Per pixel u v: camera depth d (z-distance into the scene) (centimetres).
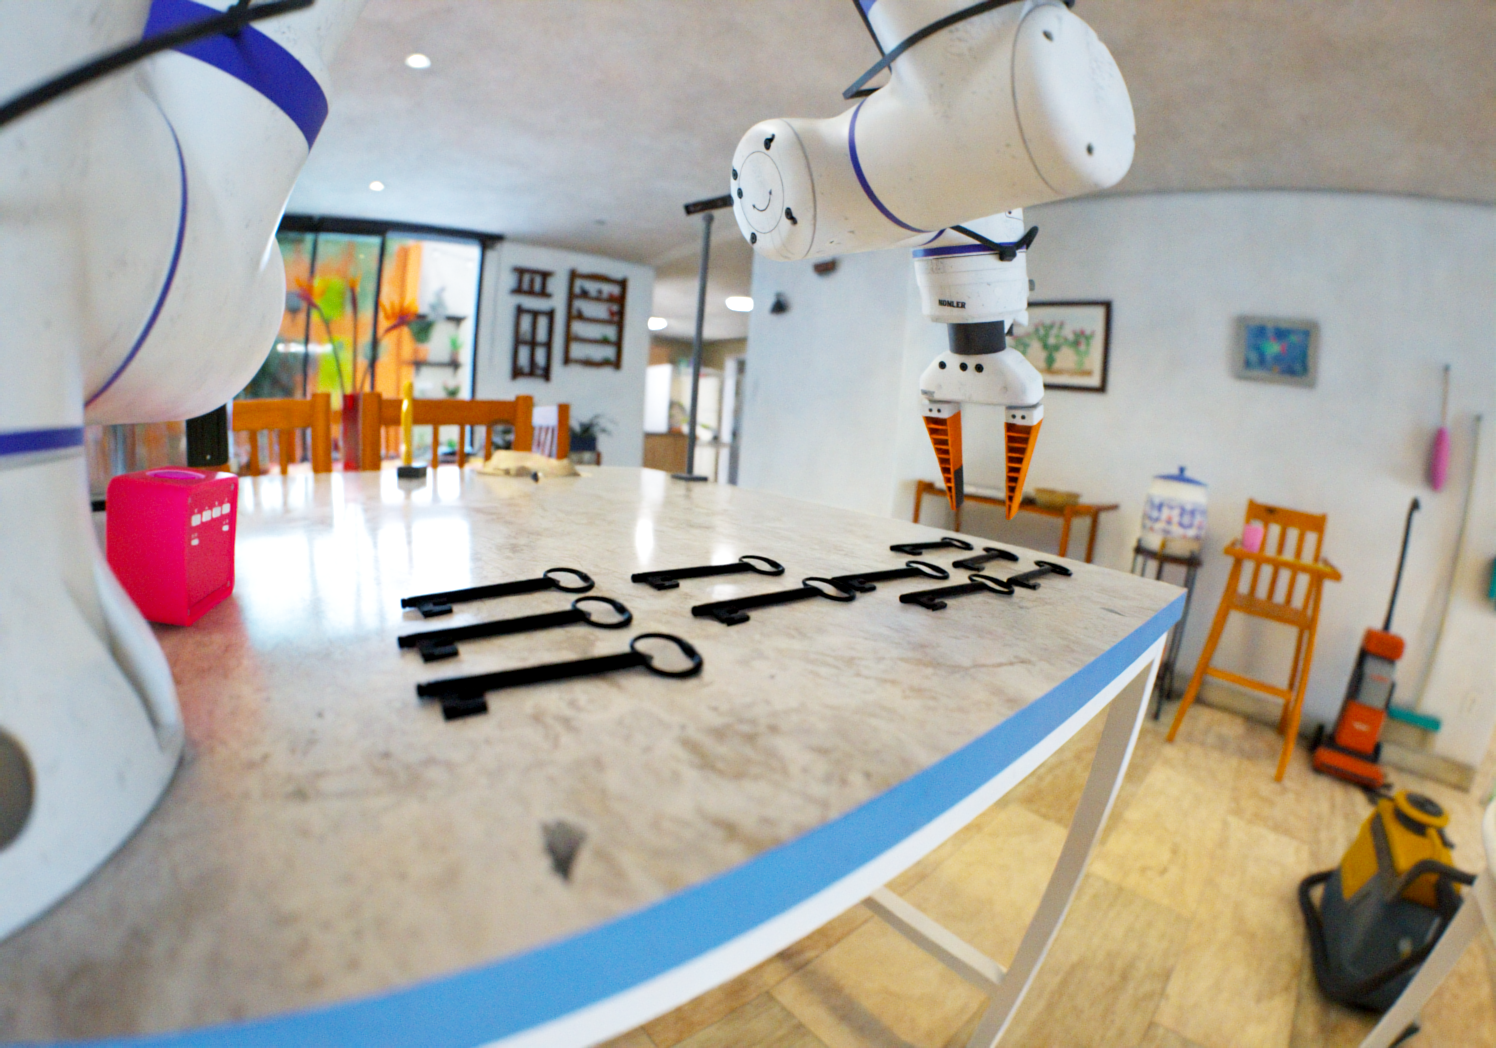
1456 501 117.6
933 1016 80.9
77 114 6.3
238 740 15.5
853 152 28.9
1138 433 227.2
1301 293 157.6
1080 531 255.4
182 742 13.8
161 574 21.7
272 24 14.3
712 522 69.1
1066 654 31.5
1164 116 140.2
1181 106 130.7
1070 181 21.5
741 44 150.7
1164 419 216.5
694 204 108.5
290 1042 7.2
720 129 214.9
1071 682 28.6
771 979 90.0
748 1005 83.9
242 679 19.5
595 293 426.9
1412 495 133.0
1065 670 28.9
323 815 13.2
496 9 123.4
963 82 20.6
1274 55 86.7
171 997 6.2
